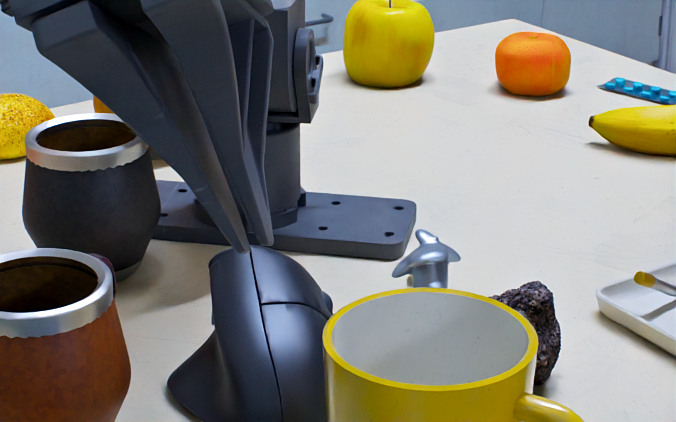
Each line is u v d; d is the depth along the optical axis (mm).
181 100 467
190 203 850
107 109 926
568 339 709
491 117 1037
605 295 738
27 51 2353
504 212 867
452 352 557
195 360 653
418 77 1111
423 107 1058
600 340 708
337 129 1009
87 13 395
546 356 641
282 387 610
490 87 1107
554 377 672
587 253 809
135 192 743
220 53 424
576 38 3146
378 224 822
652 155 965
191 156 449
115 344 582
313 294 660
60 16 397
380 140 988
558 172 932
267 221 477
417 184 910
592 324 725
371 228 816
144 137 442
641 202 884
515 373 489
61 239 736
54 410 561
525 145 981
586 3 3129
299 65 764
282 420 607
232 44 466
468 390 480
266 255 664
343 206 847
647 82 1127
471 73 1142
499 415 491
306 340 627
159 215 770
